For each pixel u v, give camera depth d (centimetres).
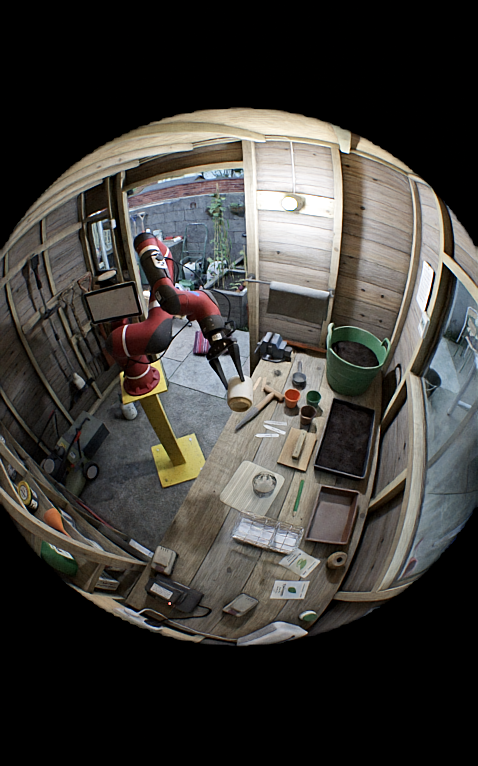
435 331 66.2
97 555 42.8
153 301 97.9
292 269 123.3
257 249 120.7
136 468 185.0
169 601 47.2
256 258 123.0
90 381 205.9
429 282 69.2
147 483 176.0
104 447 197.8
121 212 123.3
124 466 185.7
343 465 91.2
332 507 82.1
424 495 46.3
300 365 134.9
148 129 19.3
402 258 90.3
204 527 79.8
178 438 204.8
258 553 71.7
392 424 99.9
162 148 62.8
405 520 44.0
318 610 47.2
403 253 88.1
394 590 19.7
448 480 145.0
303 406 109.5
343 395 121.3
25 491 47.7
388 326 120.0
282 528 78.4
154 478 179.4
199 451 195.9
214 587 60.9
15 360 123.3
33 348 141.7
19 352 126.5
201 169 90.9
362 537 76.6
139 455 193.8
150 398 131.5
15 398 127.7
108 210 123.6
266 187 94.2
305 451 99.7
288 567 66.1
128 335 93.1
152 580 53.5
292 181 86.9
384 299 111.0
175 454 175.2
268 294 139.8
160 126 21.1
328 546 70.5
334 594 52.6
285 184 89.6
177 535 76.9
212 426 214.1
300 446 96.8
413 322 94.4
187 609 48.9
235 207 310.6
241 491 90.2
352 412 109.5
